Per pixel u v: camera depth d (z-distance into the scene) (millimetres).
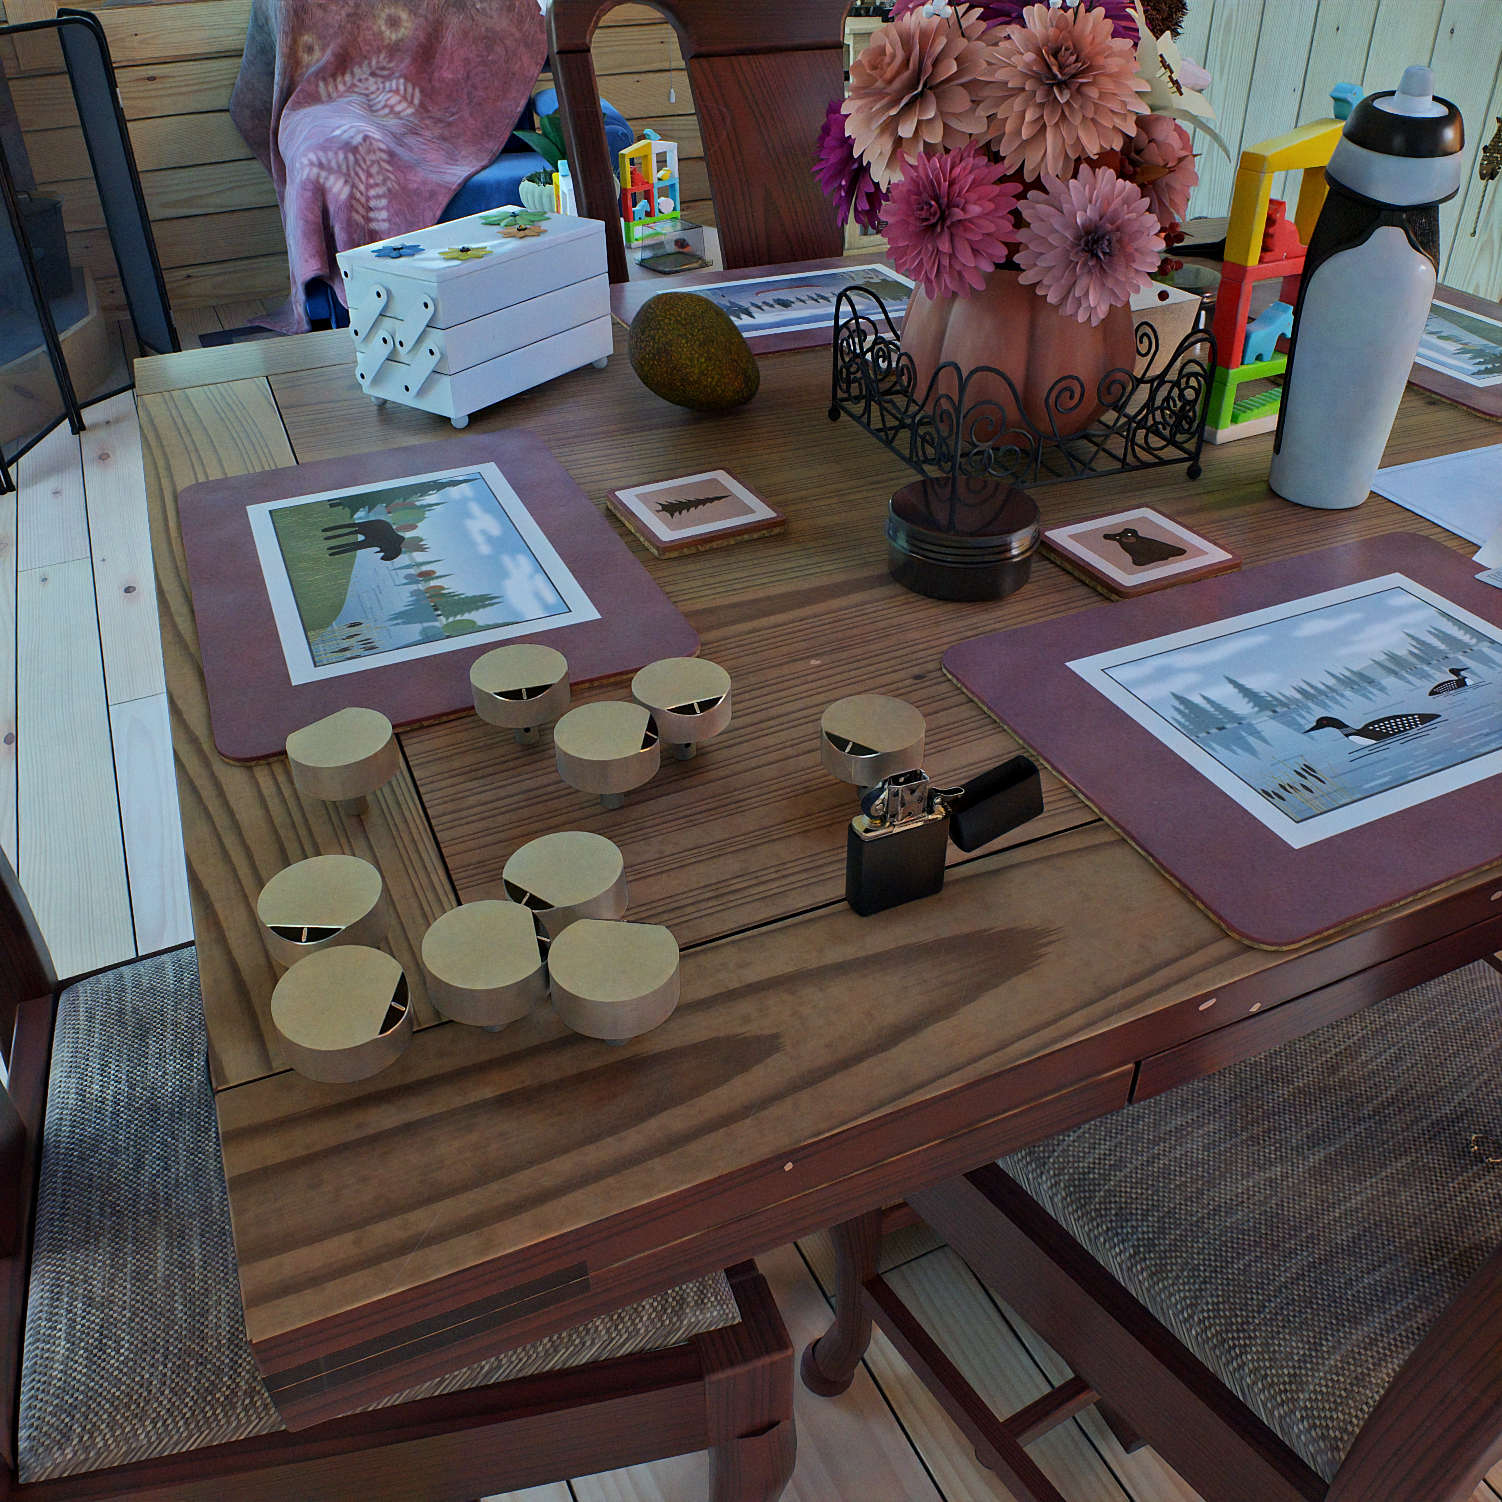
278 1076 422
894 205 677
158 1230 703
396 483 801
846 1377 1075
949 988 452
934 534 660
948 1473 1040
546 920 437
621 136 3236
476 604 672
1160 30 1035
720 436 871
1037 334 743
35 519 2568
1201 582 685
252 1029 439
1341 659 620
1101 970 459
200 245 3695
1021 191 704
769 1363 668
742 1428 697
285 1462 621
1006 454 843
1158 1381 668
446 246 875
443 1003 412
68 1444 613
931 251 678
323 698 600
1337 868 494
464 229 913
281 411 923
